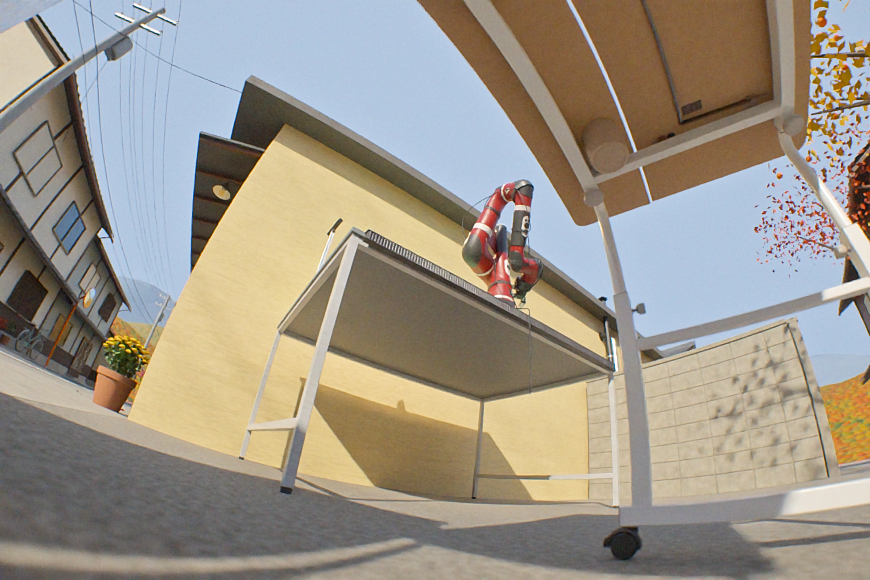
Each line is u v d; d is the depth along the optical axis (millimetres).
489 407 3262
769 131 450
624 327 533
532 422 3549
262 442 1992
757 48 343
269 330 2315
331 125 3096
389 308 1675
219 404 1924
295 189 2883
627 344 515
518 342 1811
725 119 451
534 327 1585
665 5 350
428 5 434
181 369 1857
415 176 3533
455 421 2962
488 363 2140
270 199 2697
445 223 3921
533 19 427
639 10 371
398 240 3385
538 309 4413
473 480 2559
